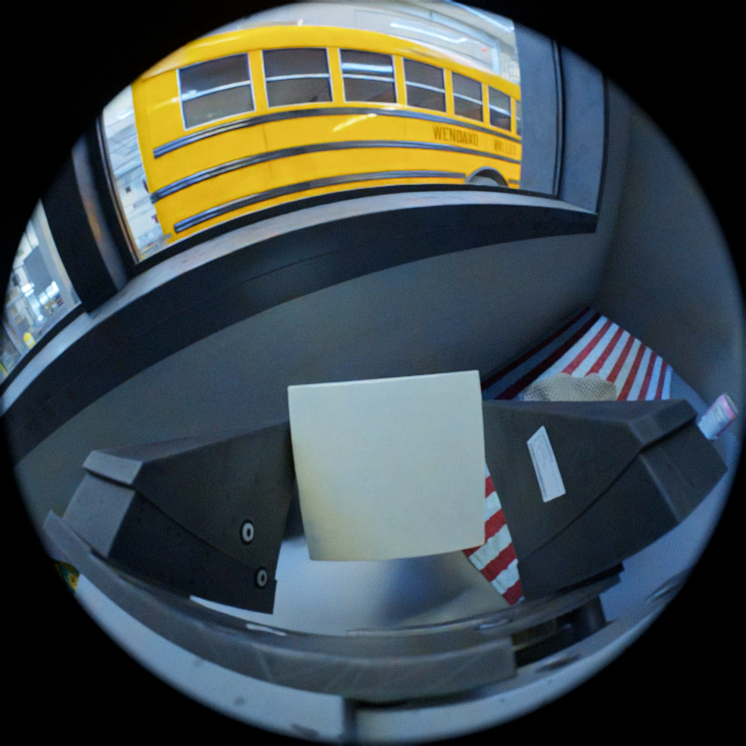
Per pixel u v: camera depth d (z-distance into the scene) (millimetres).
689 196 200
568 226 317
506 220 221
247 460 67
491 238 244
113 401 138
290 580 212
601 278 659
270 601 56
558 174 364
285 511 85
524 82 257
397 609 186
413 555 92
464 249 234
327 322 220
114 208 112
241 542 53
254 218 202
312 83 2156
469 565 213
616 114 194
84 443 129
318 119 1431
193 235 178
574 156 307
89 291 115
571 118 245
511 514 69
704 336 329
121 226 127
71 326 118
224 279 131
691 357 397
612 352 419
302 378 242
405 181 2211
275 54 1168
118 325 102
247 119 1156
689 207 220
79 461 129
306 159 1648
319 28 725
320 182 1840
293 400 102
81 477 135
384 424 100
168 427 185
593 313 533
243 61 1104
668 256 378
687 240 283
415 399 101
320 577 216
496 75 1525
